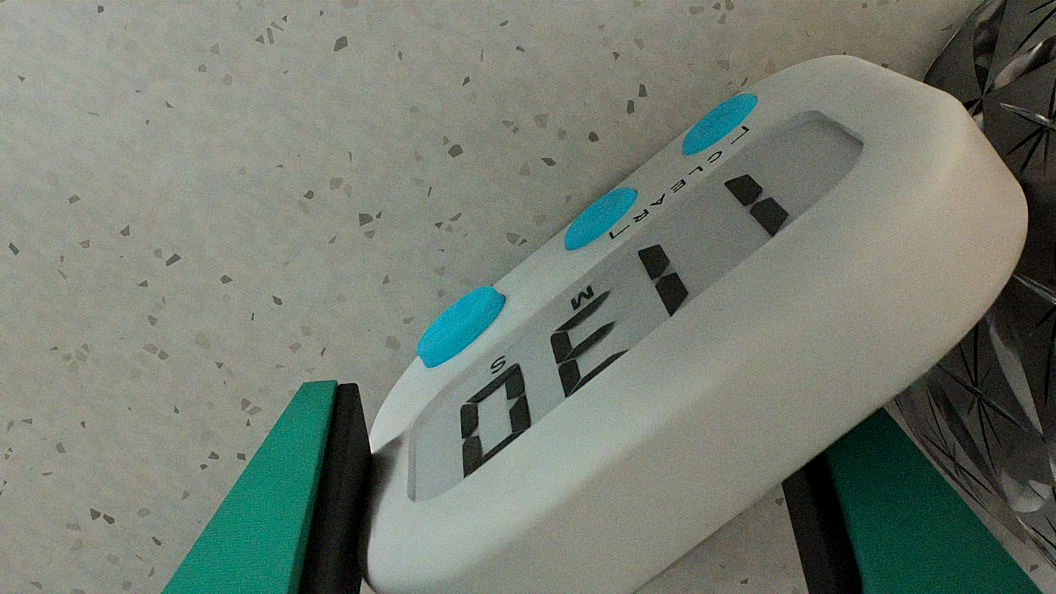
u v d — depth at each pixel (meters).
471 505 0.109
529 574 0.106
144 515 0.166
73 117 0.152
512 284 0.152
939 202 0.103
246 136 0.154
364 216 0.158
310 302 0.160
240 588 0.106
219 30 0.150
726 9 0.154
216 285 0.159
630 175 0.155
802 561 0.123
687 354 0.104
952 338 0.104
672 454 0.104
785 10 0.154
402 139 0.155
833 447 0.116
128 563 0.168
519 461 0.109
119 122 0.153
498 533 0.105
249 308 0.160
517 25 0.153
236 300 0.159
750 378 0.102
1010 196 0.109
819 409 0.104
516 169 0.157
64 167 0.153
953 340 0.104
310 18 0.151
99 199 0.155
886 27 0.156
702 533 0.106
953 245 0.103
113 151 0.153
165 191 0.155
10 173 0.153
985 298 0.104
